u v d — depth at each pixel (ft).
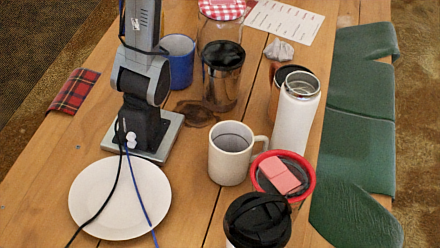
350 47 5.709
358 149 4.619
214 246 2.734
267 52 3.866
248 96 3.591
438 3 9.583
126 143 3.088
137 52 2.748
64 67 7.471
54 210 2.814
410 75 7.927
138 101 2.919
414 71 8.008
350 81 5.288
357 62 5.525
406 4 9.443
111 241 2.707
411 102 7.474
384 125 4.841
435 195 6.265
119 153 3.120
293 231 2.834
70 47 7.810
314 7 4.465
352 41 5.794
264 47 4.027
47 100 6.963
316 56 3.967
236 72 3.203
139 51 2.724
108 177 3.002
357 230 4.000
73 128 3.259
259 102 3.553
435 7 9.466
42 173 2.988
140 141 3.043
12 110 6.793
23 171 4.192
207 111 3.449
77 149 3.139
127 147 3.113
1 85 7.116
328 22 4.315
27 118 6.699
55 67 7.458
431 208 6.118
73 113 4.676
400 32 8.756
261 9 4.373
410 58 8.243
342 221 4.054
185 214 2.865
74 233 2.722
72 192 2.854
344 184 4.322
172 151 3.185
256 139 2.942
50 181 2.952
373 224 4.039
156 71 2.784
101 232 2.704
